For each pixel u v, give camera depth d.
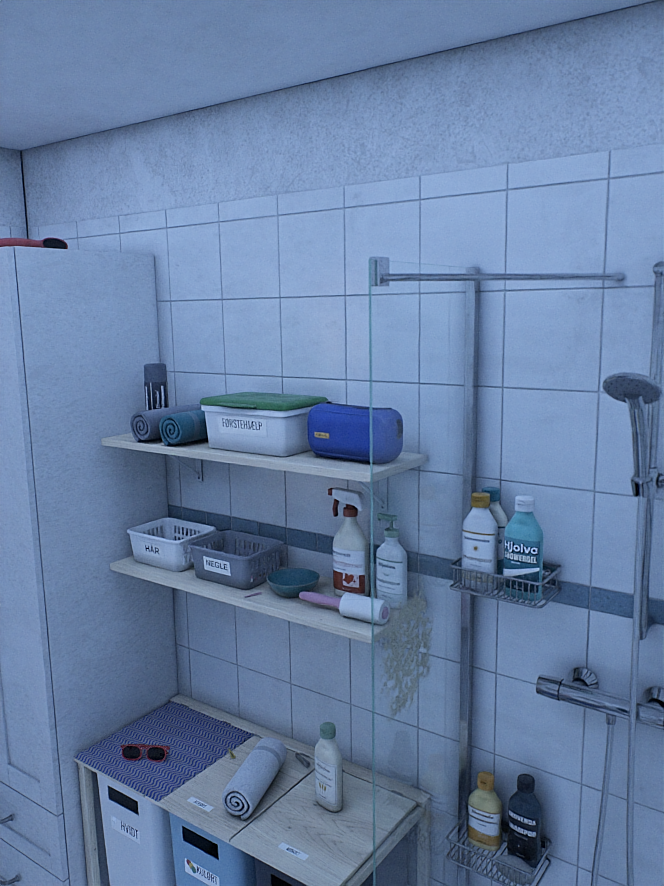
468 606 1.684
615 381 1.214
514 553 1.495
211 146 1.956
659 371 1.341
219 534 2.029
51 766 2.012
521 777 1.650
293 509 1.976
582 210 1.438
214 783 1.907
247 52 1.541
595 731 1.582
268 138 1.847
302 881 1.583
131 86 1.758
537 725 1.658
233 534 2.042
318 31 1.432
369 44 1.506
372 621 1.362
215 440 1.817
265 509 2.034
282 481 1.983
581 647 1.572
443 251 1.618
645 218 1.376
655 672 1.490
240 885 1.796
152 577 1.976
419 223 1.643
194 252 2.043
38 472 1.894
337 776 1.770
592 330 1.461
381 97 1.652
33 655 1.980
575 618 1.570
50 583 1.950
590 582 1.541
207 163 1.973
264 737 2.109
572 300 1.475
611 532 1.499
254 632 2.130
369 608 1.630
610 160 1.396
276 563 1.960
